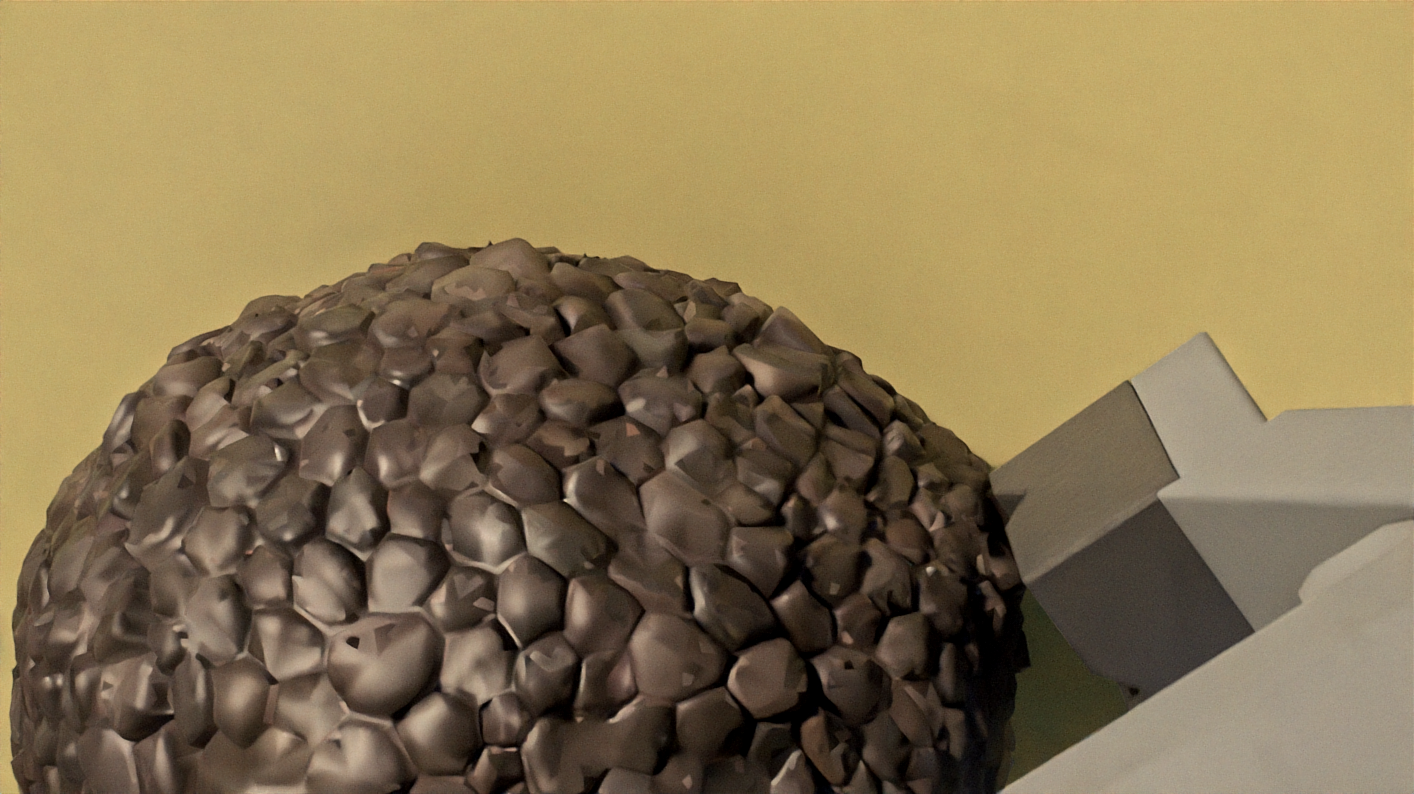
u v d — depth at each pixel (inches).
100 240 6.22
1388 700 2.60
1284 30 5.14
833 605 4.36
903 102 5.45
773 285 5.75
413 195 5.91
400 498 4.22
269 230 6.07
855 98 5.48
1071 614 4.33
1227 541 4.13
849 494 4.52
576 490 4.27
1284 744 2.66
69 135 6.10
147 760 4.26
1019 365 5.68
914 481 4.68
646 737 4.11
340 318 4.63
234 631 4.18
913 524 4.60
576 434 4.40
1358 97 5.16
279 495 4.30
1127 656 4.36
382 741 4.04
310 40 5.79
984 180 5.48
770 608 4.27
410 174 5.88
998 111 5.40
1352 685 2.67
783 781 4.22
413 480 4.26
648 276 4.93
